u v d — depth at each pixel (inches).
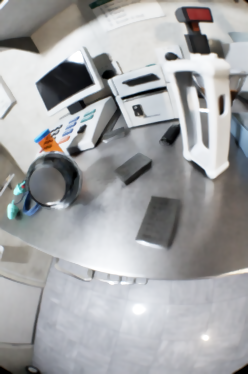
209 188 5.24
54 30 8.71
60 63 11.43
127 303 28.39
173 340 15.78
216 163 4.76
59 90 14.18
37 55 11.98
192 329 16.41
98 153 10.80
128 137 10.69
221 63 2.07
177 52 10.52
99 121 12.57
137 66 13.72
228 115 3.48
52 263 45.67
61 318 27.83
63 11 5.93
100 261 5.03
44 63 13.45
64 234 6.68
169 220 4.70
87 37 10.46
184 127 5.32
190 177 6.03
